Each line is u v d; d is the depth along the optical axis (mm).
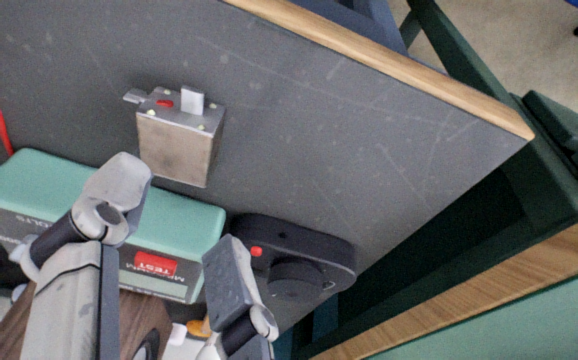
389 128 188
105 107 198
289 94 178
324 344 582
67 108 202
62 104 200
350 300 626
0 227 218
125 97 167
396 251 531
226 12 148
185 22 154
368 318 473
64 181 222
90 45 168
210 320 94
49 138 225
